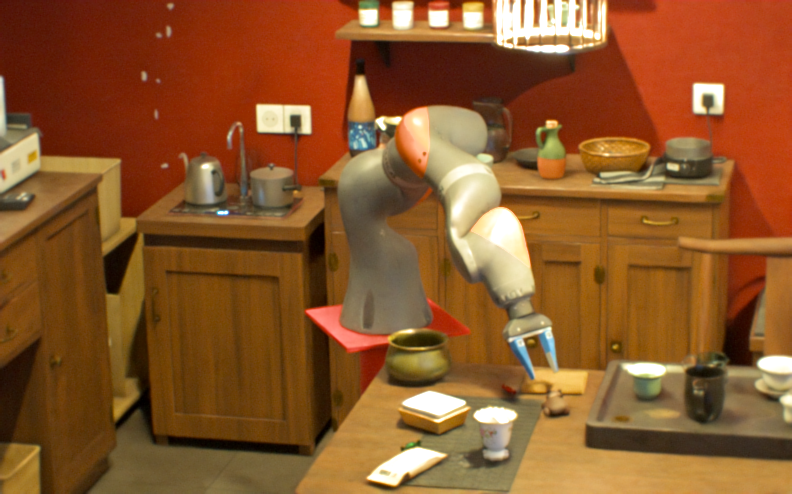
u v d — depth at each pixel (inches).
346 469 158.45
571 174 225.00
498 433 158.22
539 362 226.17
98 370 226.20
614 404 166.19
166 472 231.49
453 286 226.02
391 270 196.74
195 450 237.75
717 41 226.20
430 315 200.45
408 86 236.47
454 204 173.65
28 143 220.24
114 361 246.92
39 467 214.44
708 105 227.22
